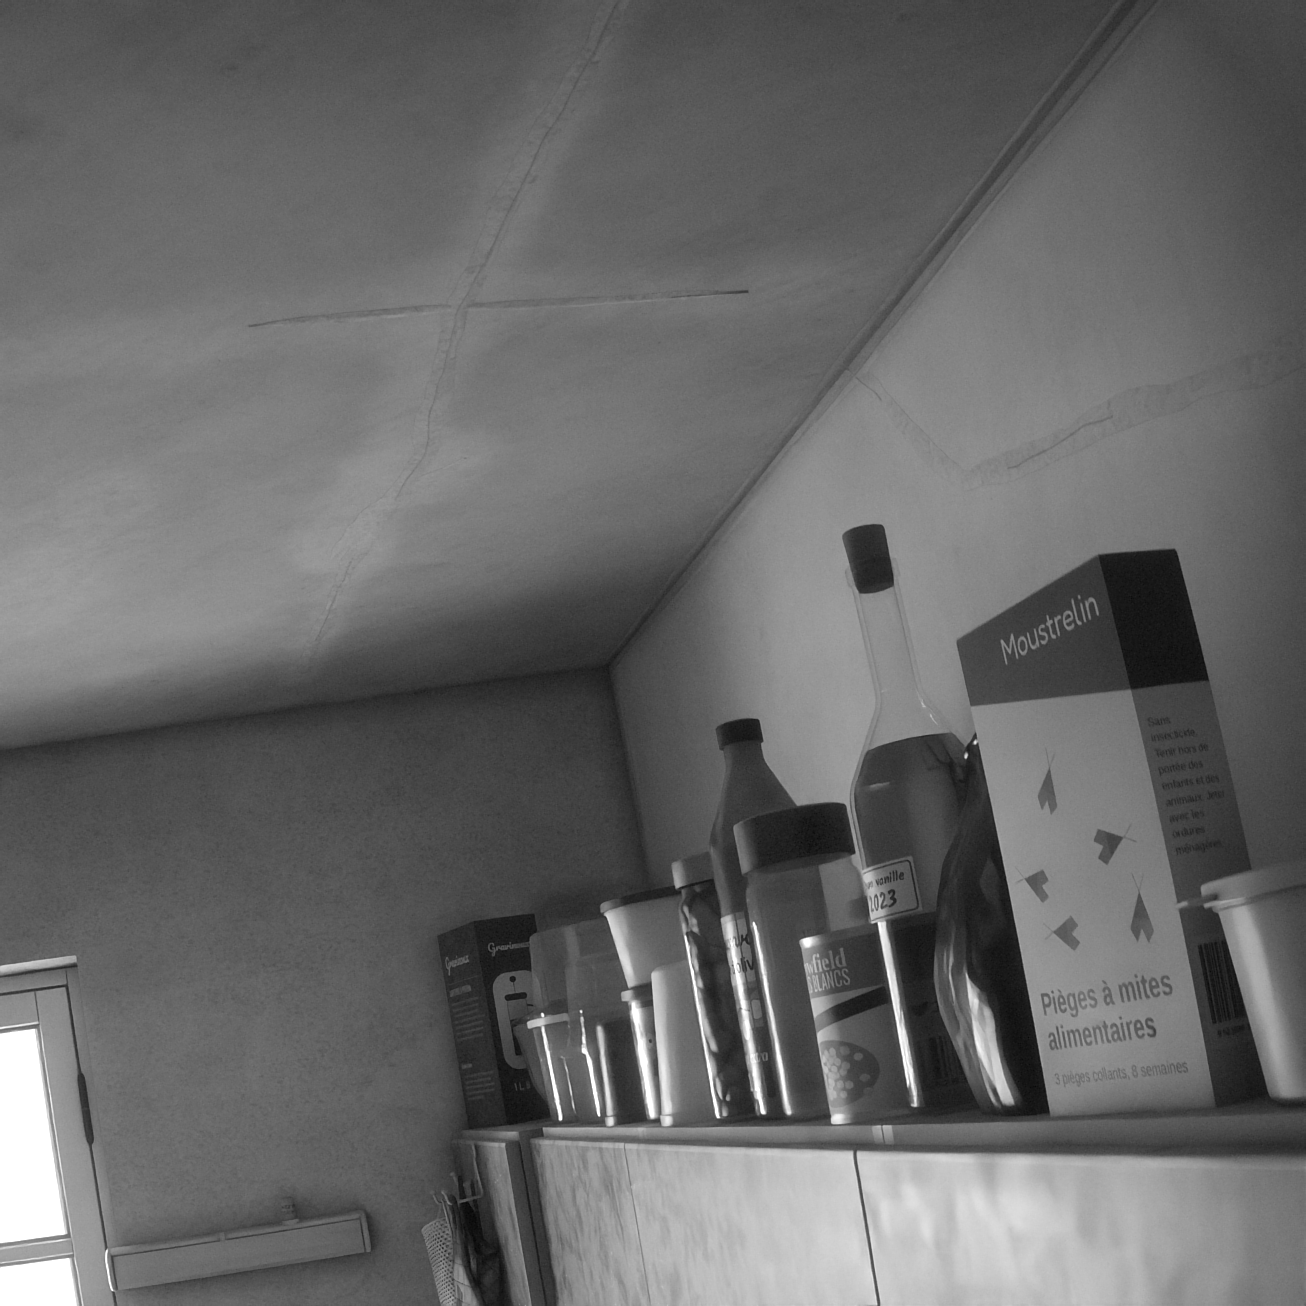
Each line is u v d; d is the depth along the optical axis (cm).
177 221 116.5
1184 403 107.8
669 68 106.4
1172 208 104.8
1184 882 65.1
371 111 106.6
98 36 93.3
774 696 199.9
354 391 151.9
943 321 141.1
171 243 119.5
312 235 122.0
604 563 218.1
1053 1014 74.9
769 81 109.4
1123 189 110.0
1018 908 77.0
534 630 245.8
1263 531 101.6
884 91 112.3
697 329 149.5
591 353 151.6
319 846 265.7
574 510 195.2
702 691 227.8
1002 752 76.6
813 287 143.7
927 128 118.1
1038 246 123.0
